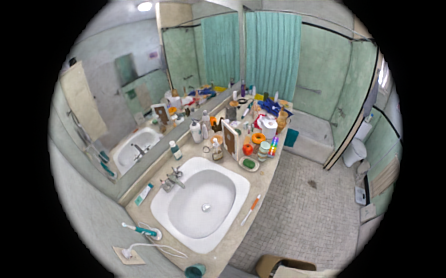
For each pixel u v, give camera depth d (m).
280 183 1.483
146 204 0.554
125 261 0.138
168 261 0.327
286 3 0.961
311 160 1.686
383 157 0.722
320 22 0.899
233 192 0.689
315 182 1.401
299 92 1.855
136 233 0.370
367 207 0.713
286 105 1.226
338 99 1.468
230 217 0.514
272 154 0.760
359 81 0.787
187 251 0.389
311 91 1.712
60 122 0.160
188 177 0.689
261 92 1.482
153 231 0.412
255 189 0.624
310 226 0.982
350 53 0.894
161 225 0.475
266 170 0.706
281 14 0.742
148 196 0.593
